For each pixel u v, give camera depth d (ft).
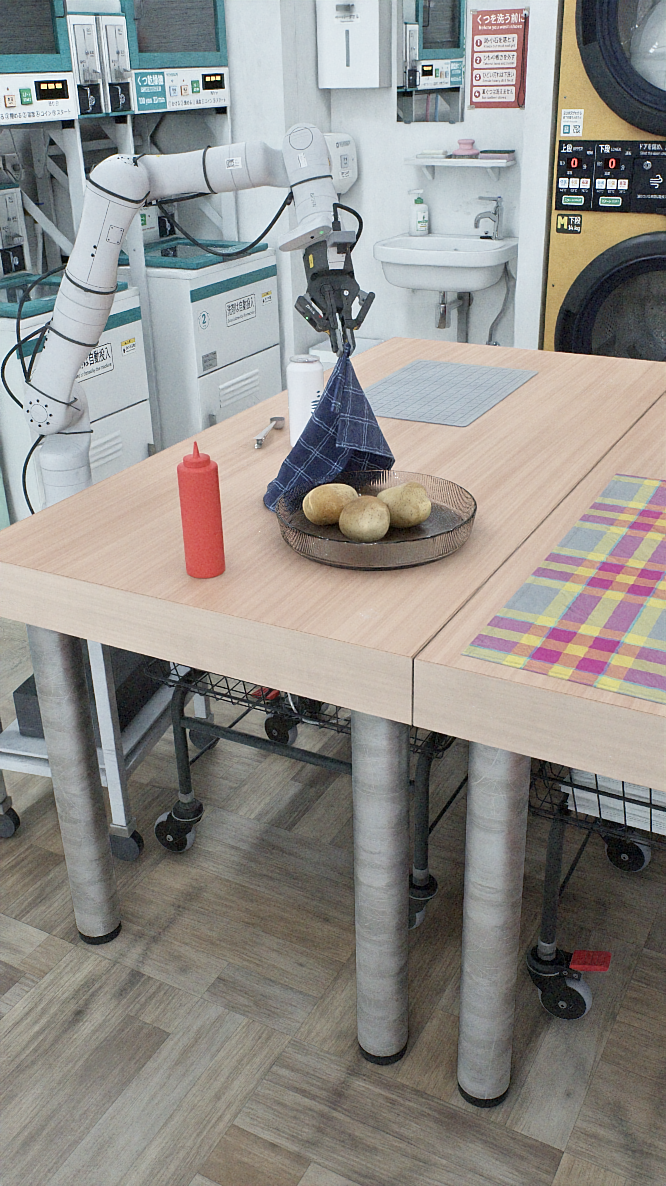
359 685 4.471
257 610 4.696
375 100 13.407
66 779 5.939
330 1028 5.878
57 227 12.557
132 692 7.309
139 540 5.420
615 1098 5.440
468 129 13.014
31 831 7.461
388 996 5.432
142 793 7.818
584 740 4.058
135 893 6.876
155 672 7.625
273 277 13.477
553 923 5.643
